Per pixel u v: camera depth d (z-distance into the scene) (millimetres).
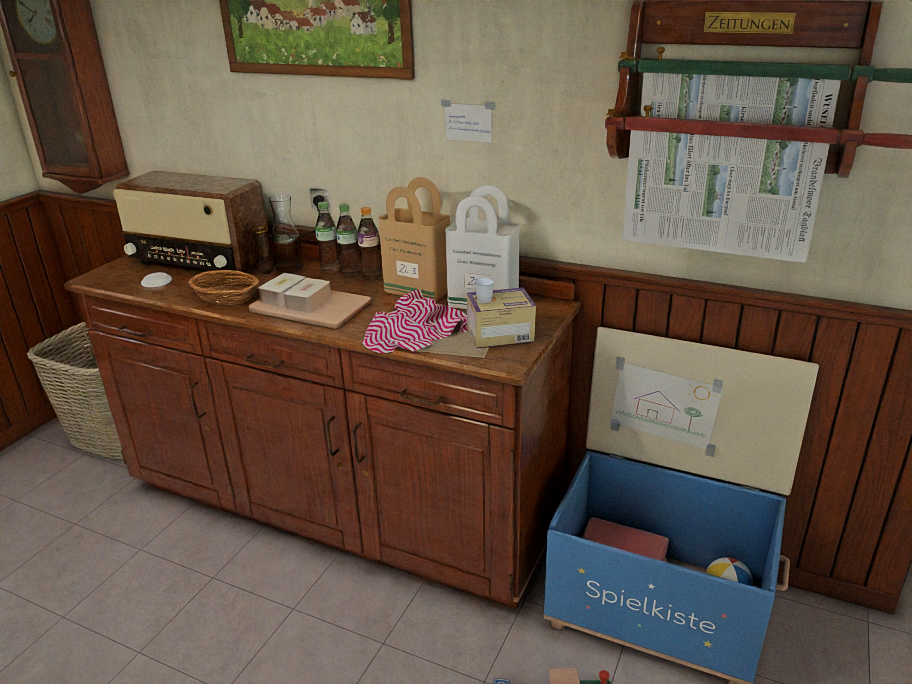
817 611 2282
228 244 2382
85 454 3130
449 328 2047
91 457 3110
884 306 1901
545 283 2224
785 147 1663
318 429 2267
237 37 2372
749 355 2067
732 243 1807
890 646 2158
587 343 2308
